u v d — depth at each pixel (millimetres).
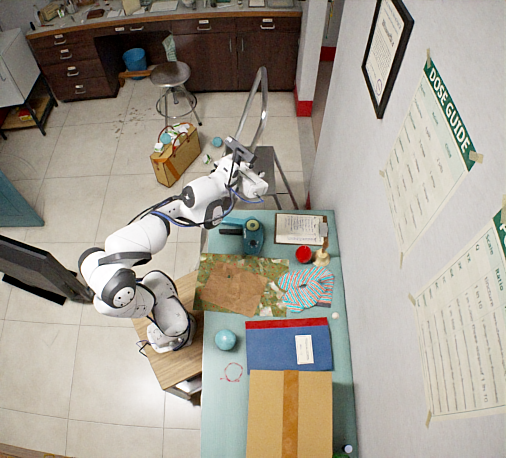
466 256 617
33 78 2788
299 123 3077
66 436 1914
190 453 1896
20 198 2291
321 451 1065
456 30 588
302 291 1526
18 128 3151
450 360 657
